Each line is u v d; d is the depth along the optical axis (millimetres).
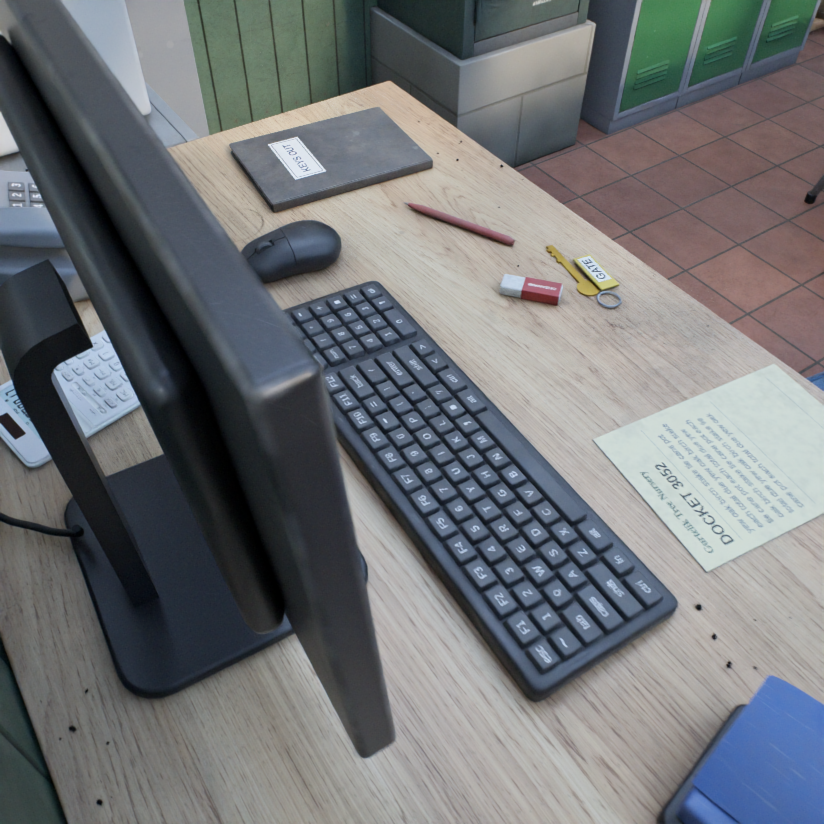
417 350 750
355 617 298
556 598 575
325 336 756
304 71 2273
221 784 511
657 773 517
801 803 451
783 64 2801
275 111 2301
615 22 2291
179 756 523
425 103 2222
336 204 943
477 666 565
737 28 2518
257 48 2152
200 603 583
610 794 509
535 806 504
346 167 975
